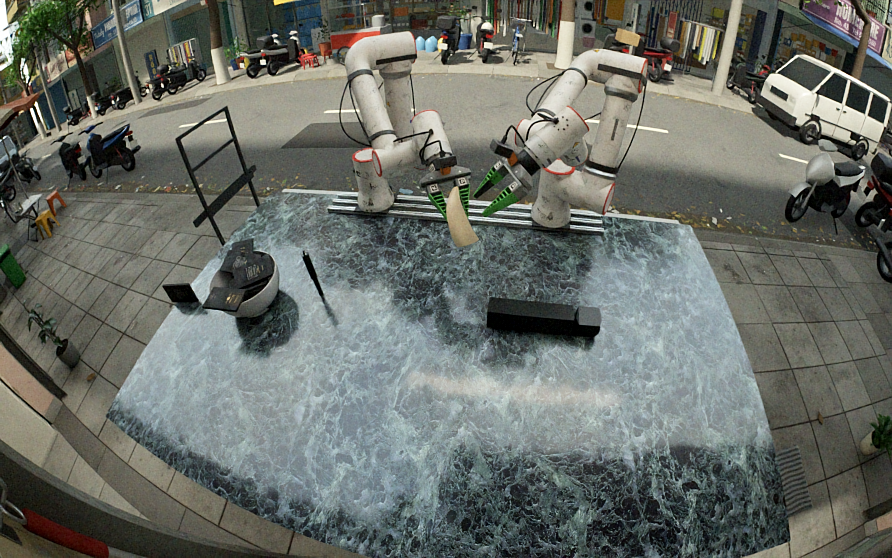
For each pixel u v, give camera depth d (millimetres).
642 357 865
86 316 1776
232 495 536
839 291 2122
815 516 900
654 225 1321
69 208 3153
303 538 1062
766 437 632
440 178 871
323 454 655
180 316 911
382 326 947
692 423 702
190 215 2900
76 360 1422
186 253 2459
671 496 571
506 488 621
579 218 1312
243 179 2285
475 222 1306
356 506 573
